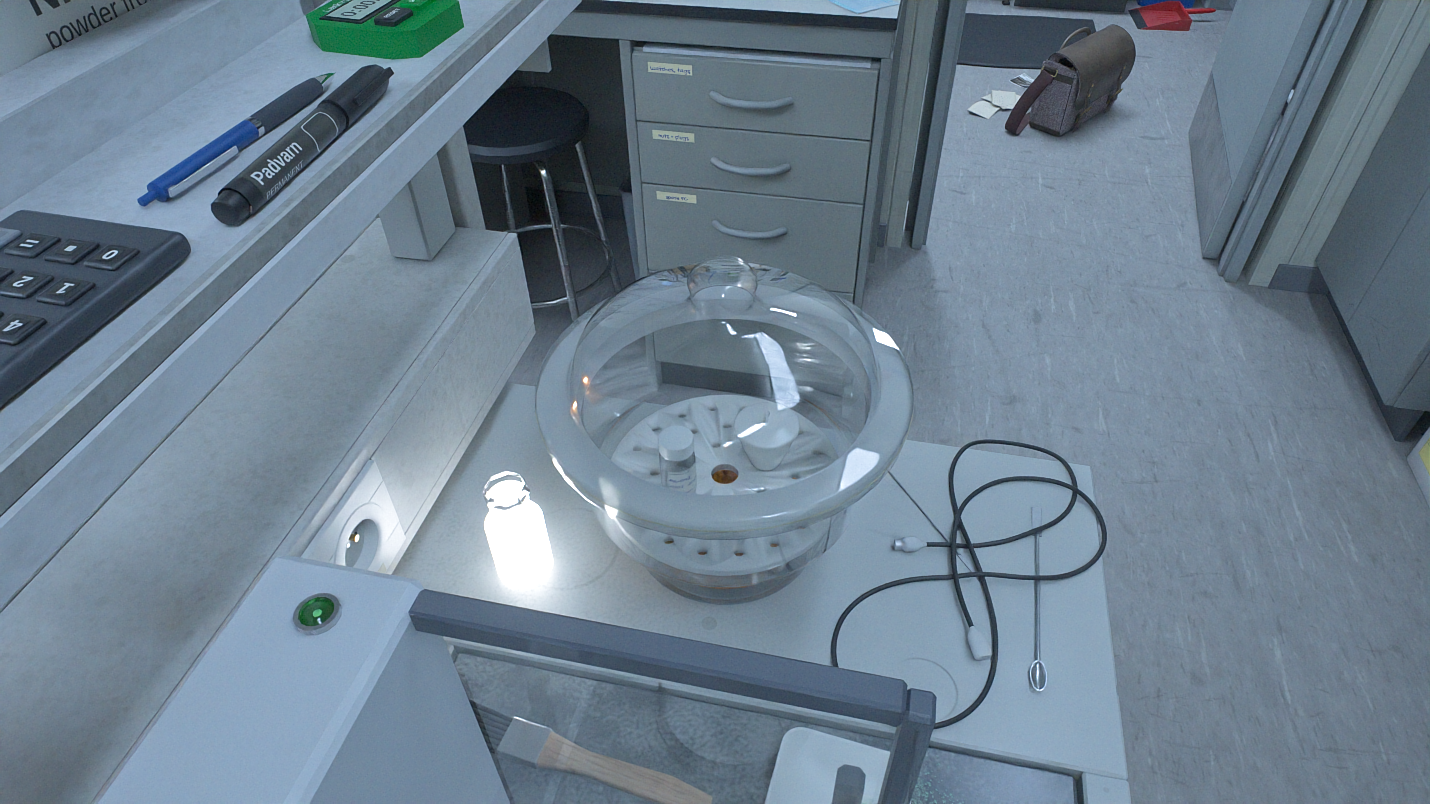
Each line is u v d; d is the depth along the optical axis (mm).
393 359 653
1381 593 1756
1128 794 585
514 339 805
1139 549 1845
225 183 393
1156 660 1656
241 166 404
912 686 644
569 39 2397
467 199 779
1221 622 1713
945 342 2356
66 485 270
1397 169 2086
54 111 399
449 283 724
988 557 728
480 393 750
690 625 685
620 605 700
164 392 302
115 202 382
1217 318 2413
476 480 801
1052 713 627
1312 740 1537
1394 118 2130
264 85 470
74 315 303
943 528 751
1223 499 1941
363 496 589
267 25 521
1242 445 2060
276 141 422
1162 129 3241
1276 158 2303
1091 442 2075
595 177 2669
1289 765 1506
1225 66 2851
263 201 373
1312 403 2160
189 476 570
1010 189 2940
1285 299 2471
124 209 377
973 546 732
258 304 341
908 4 2227
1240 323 2395
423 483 674
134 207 379
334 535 562
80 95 410
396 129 419
